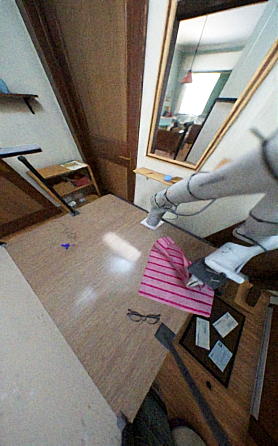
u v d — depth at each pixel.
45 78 0.833
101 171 1.497
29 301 0.426
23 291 0.447
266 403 0.666
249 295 0.941
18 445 0.179
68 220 0.760
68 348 0.373
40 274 0.529
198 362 0.804
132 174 1.015
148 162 0.821
